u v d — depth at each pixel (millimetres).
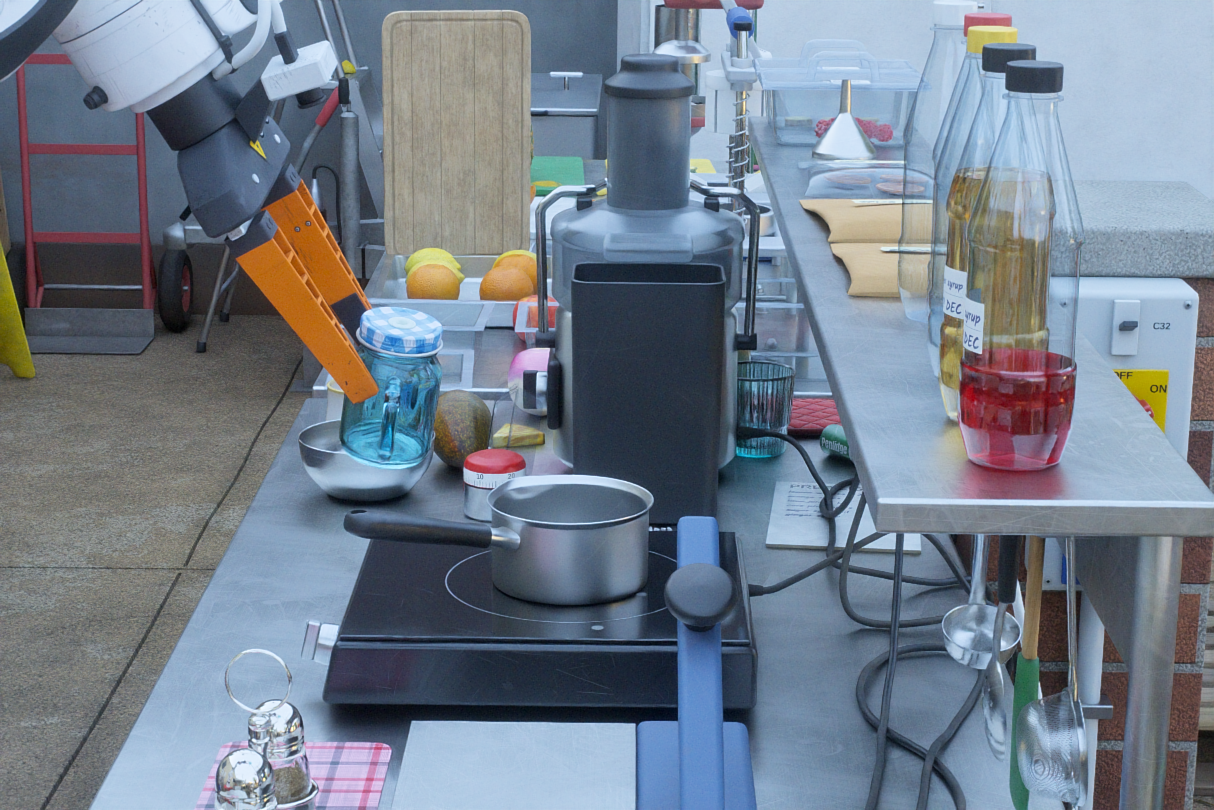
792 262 1941
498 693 1846
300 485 2456
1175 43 5517
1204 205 2399
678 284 2268
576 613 1895
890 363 1562
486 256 3442
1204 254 2283
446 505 2393
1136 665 1312
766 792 1721
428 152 3527
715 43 5498
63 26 1296
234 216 1317
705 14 5482
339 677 1844
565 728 1674
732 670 1839
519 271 3194
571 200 4076
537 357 2703
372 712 1861
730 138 3165
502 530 1911
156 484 5567
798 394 2851
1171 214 2346
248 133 1347
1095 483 1298
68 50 1312
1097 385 1510
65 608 4732
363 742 1798
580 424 2311
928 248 1829
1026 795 1527
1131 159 5587
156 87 1303
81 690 4309
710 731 1483
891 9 5475
